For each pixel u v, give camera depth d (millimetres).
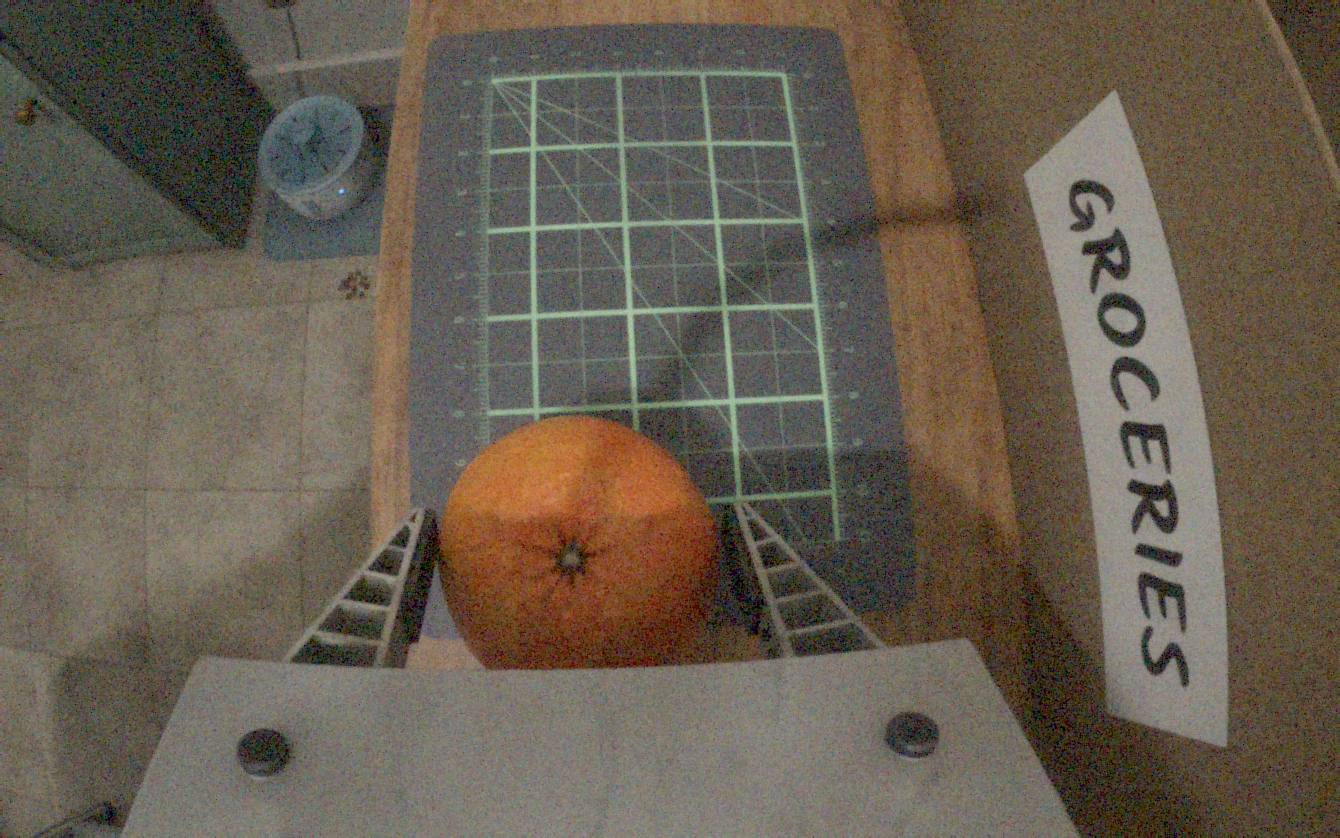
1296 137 84
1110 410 149
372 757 71
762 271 202
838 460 195
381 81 1140
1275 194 92
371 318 1119
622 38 213
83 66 628
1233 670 108
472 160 203
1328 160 79
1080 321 158
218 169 1010
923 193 213
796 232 205
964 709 80
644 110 209
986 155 190
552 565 142
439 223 199
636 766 73
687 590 144
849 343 200
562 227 201
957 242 211
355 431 1088
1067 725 168
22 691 960
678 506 148
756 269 202
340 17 973
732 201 205
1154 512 135
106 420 1060
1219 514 115
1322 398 87
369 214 1145
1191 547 123
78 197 812
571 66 210
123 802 947
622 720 79
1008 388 197
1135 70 122
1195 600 121
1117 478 148
